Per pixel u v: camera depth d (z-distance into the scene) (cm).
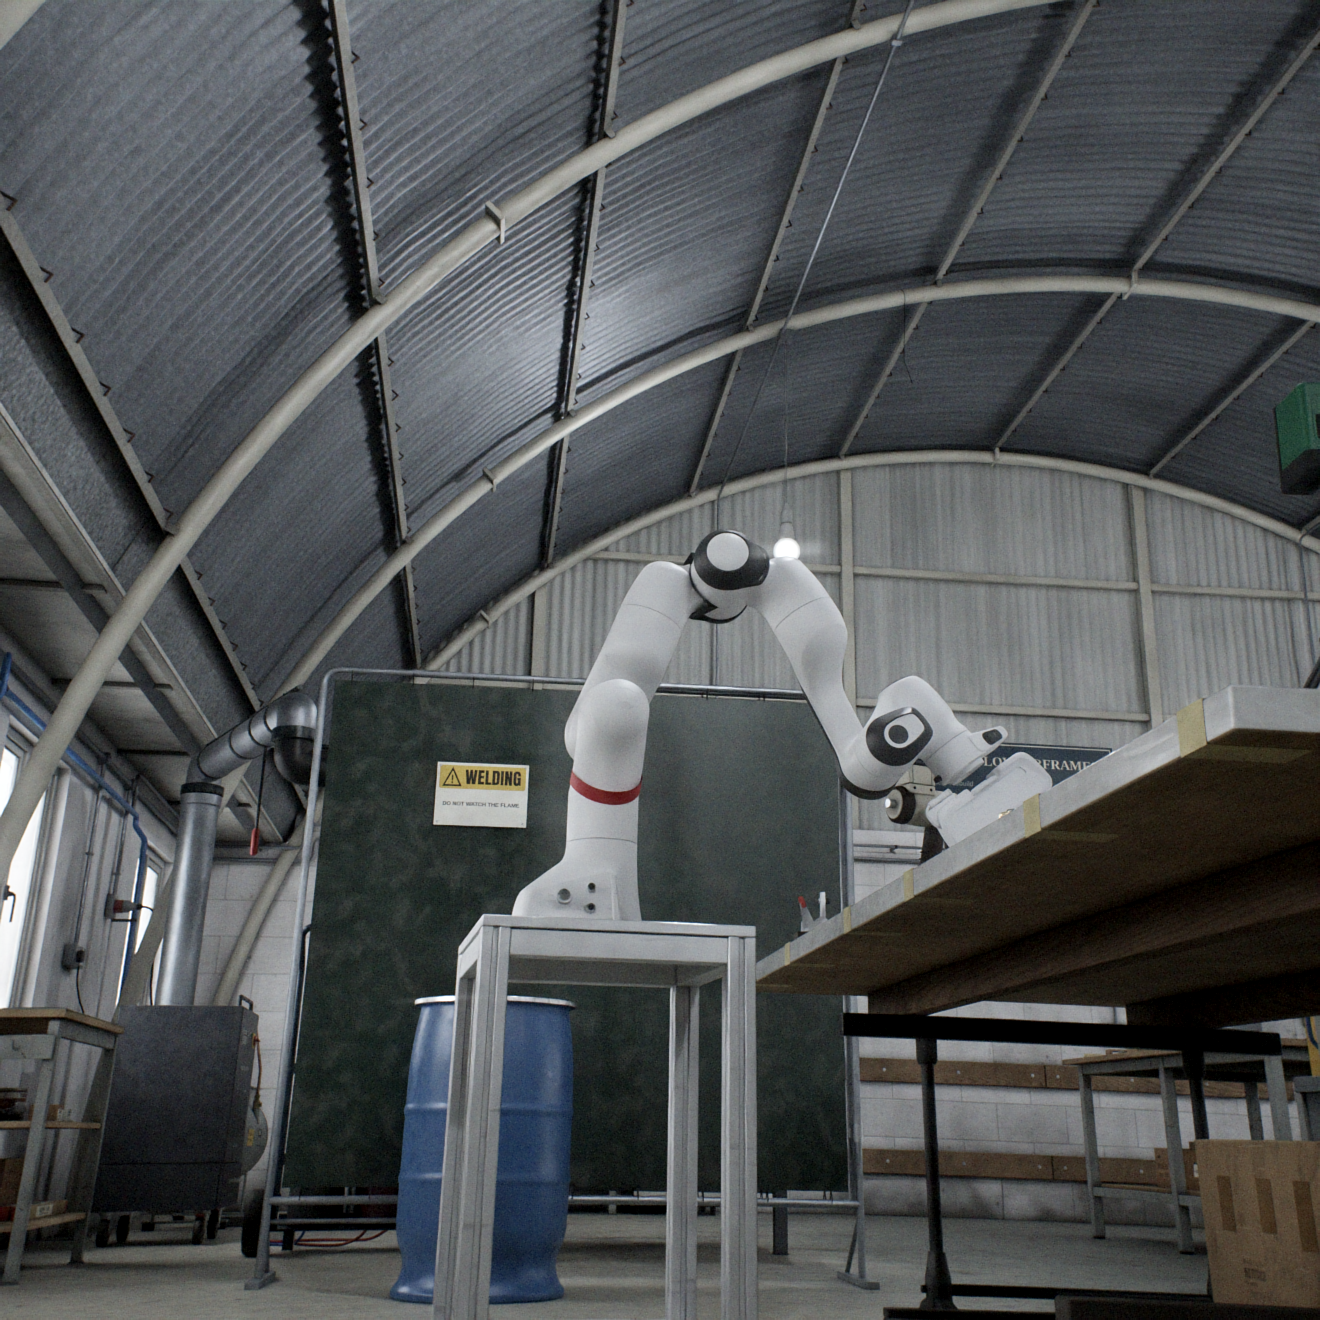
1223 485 1147.7
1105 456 1151.4
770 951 501.9
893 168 780.3
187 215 448.9
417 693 513.6
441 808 501.6
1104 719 1097.4
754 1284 204.3
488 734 512.7
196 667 657.5
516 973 244.1
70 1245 649.8
